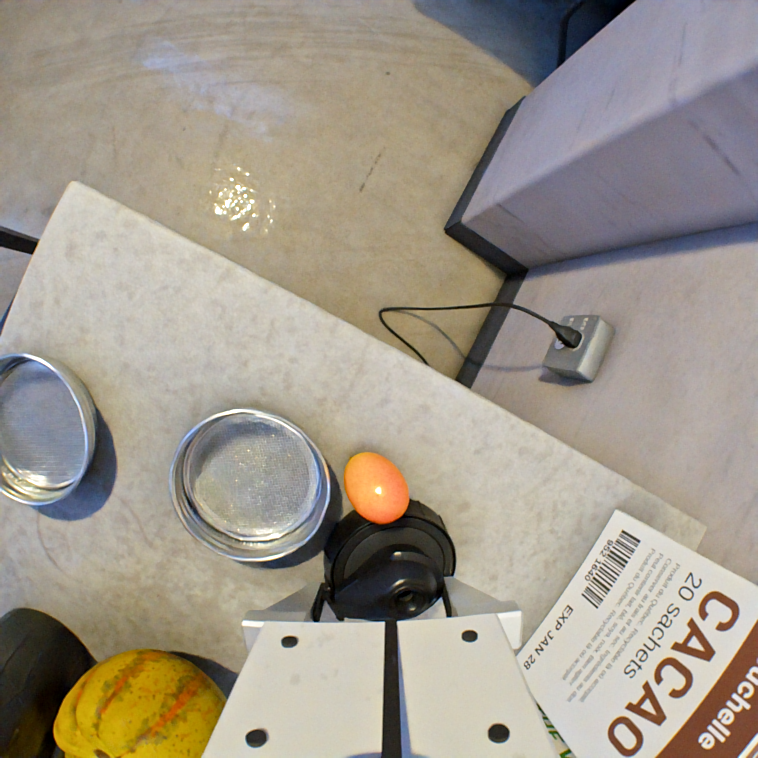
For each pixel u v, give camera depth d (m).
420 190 1.036
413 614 0.170
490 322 1.076
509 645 0.123
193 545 0.188
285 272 0.989
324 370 0.194
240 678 0.110
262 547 0.188
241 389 0.187
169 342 0.178
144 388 0.177
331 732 0.089
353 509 0.203
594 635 0.197
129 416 0.177
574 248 0.782
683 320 0.482
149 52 0.845
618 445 0.504
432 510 0.210
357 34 0.955
